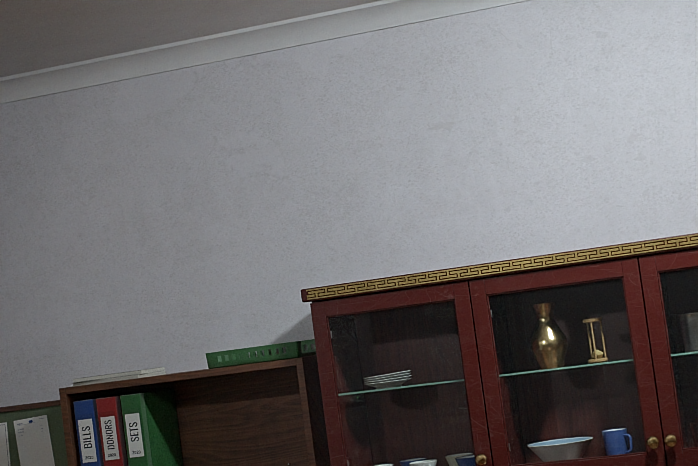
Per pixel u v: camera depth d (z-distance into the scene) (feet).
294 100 18.354
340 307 16.977
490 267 16.404
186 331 18.773
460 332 16.542
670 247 15.813
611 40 17.164
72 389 18.256
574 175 17.282
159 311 18.891
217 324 18.644
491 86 17.594
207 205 18.700
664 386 15.852
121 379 18.187
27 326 19.470
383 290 16.790
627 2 17.112
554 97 17.362
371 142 18.044
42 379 19.396
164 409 18.493
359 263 18.078
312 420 17.351
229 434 18.549
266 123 18.465
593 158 17.216
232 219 18.594
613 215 17.140
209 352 18.674
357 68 18.107
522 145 17.473
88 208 19.212
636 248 15.922
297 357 17.416
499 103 17.562
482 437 16.456
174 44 18.584
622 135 17.116
